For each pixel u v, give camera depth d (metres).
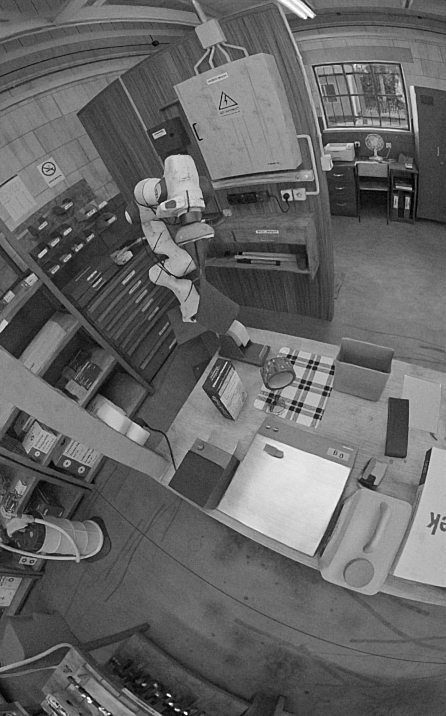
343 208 2.770
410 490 0.511
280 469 0.646
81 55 0.895
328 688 0.505
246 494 0.635
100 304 1.593
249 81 0.698
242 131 0.950
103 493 1.727
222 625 0.963
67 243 1.620
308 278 1.752
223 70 0.679
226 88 0.764
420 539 0.292
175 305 2.201
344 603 0.855
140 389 2.101
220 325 0.768
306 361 0.866
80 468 1.699
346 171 2.328
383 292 1.956
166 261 1.170
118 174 1.683
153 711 0.333
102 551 1.410
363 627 0.718
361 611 0.787
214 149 1.102
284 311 2.189
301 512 0.559
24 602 1.206
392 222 2.521
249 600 1.030
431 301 1.716
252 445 0.715
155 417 2.003
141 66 0.809
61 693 0.311
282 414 0.784
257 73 0.648
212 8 1.067
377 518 0.351
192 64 0.758
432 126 1.308
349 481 0.596
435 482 0.338
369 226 2.599
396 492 0.526
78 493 1.678
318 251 1.516
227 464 0.666
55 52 0.720
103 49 0.982
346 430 0.683
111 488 1.735
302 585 1.002
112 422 0.582
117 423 0.597
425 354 1.501
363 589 0.283
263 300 2.213
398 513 0.339
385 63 1.172
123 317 1.780
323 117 2.263
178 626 1.004
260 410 0.821
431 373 0.665
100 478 1.817
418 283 1.869
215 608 1.043
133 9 0.634
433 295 1.739
